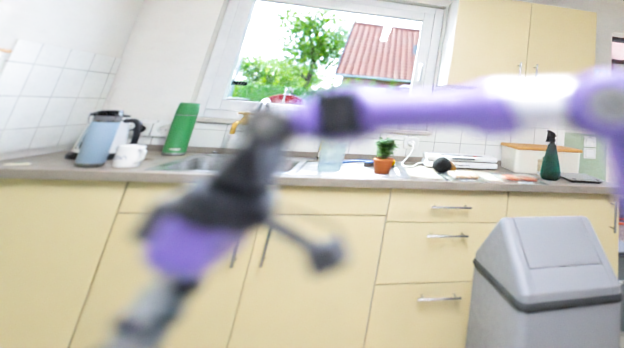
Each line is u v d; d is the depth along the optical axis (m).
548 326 1.099
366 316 1.462
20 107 1.417
